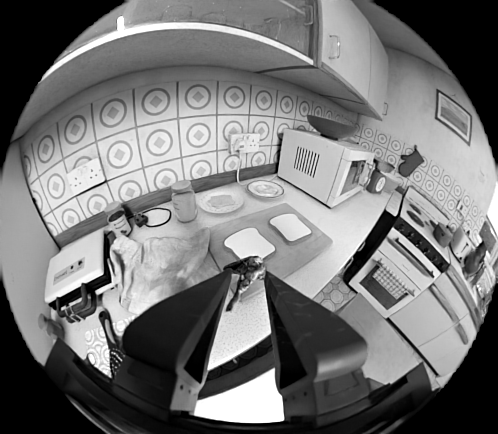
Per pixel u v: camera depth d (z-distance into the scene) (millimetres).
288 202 632
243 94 497
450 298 308
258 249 391
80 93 141
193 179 615
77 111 173
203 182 635
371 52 262
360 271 1055
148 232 449
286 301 63
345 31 163
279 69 373
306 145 589
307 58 246
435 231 518
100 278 233
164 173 523
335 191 559
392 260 786
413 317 614
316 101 714
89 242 275
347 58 265
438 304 408
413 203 864
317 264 401
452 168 402
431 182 659
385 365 145
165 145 464
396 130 791
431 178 648
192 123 473
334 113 853
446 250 436
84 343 139
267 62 315
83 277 201
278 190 675
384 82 472
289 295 68
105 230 431
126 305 245
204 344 59
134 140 382
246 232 434
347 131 473
